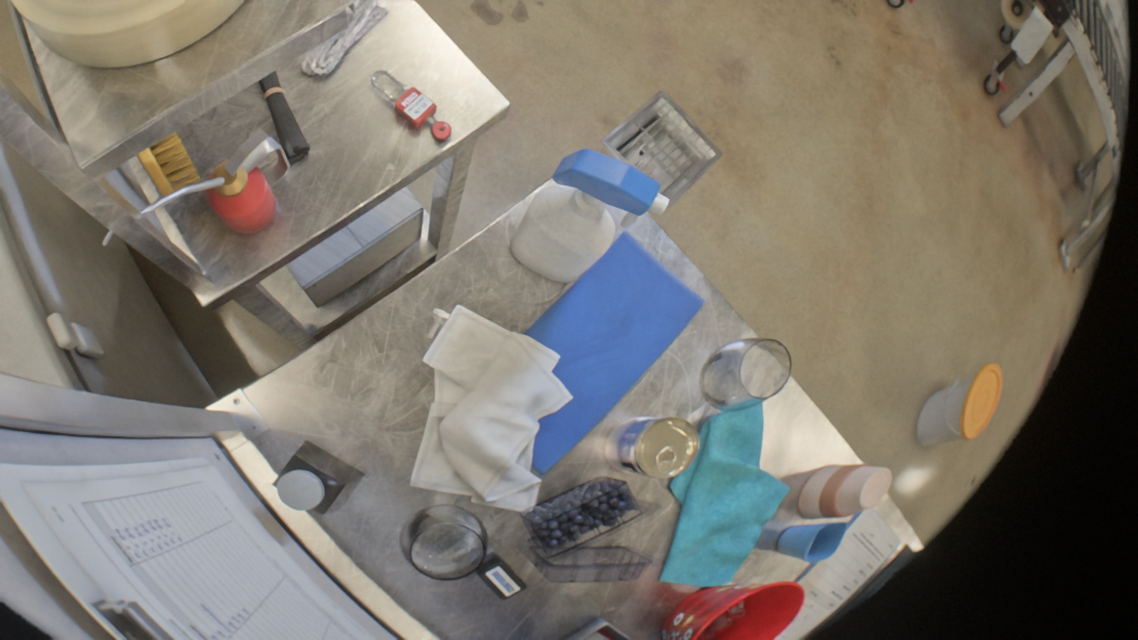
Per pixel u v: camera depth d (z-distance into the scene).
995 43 2.087
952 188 1.706
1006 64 1.772
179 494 0.304
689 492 0.580
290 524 0.567
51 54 0.445
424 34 0.924
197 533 0.275
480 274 0.747
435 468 0.617
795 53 1.985
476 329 0.709
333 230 0.790
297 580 0.336
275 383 0.663
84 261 1.070
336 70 0.888
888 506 0.511
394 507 0.588
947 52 2.034
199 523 0.291
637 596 0.508
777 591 0.415
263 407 0.646
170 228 0.756
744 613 0.445
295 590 0.314
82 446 0.277
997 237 1.581
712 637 0.427
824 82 1.927
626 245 0.767
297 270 1.193
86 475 0.220
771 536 0.534
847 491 0.474
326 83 0.877
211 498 0.346
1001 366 1.270
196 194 0.782
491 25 1.987
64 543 0.147
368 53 0.904
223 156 0.813
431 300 0.728
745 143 1.800
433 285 0.738
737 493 0.572
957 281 1.511
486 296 0.733
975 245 1.576
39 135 0.351
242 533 0.337
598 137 1.800
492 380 0.655
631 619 0.485
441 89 0.879
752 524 0.543
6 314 0.672
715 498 0.575
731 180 1.735
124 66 0.440
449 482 0.607
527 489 0.600
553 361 0.685
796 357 1.440
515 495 0.594
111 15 0.409
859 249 1.607
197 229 0.758
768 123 1.838
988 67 2.008
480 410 0.629
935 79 1.957
